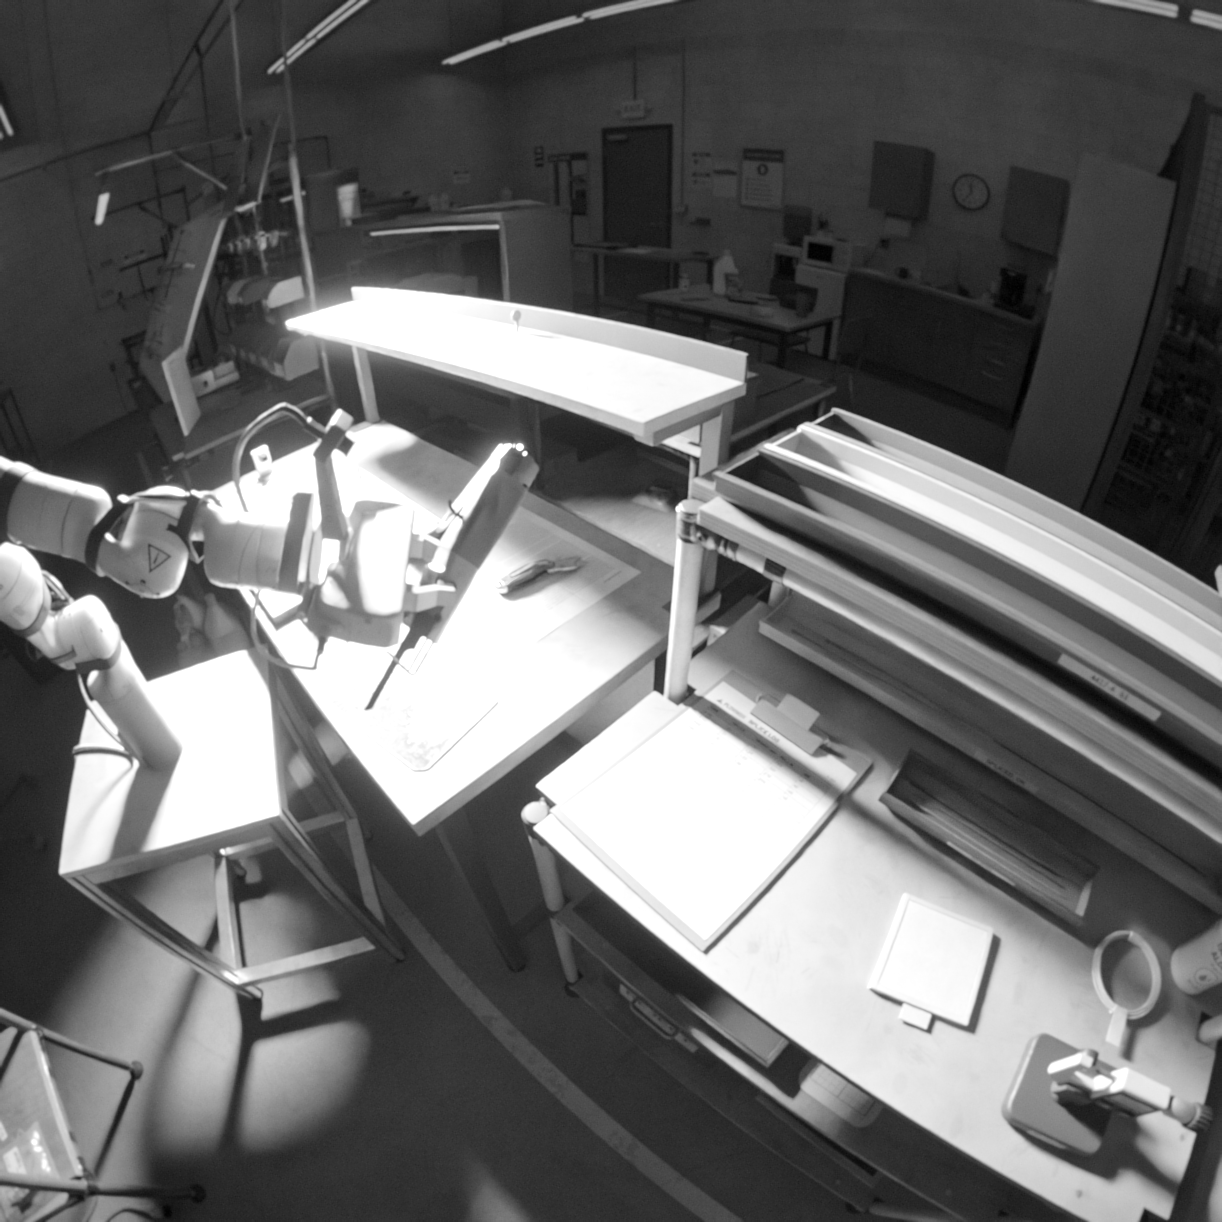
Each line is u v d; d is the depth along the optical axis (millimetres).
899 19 2856
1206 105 923
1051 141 2685
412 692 819
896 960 483
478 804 1629
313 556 549
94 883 693
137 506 443
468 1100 1008
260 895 1361
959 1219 457
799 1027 449
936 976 462
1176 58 1609
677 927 536
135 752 794
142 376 3206
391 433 1521
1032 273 3430
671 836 615
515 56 5496
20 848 1325
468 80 5472
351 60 4449
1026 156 2903
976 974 456
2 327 3355
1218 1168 221
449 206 6249
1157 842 521
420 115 5395
